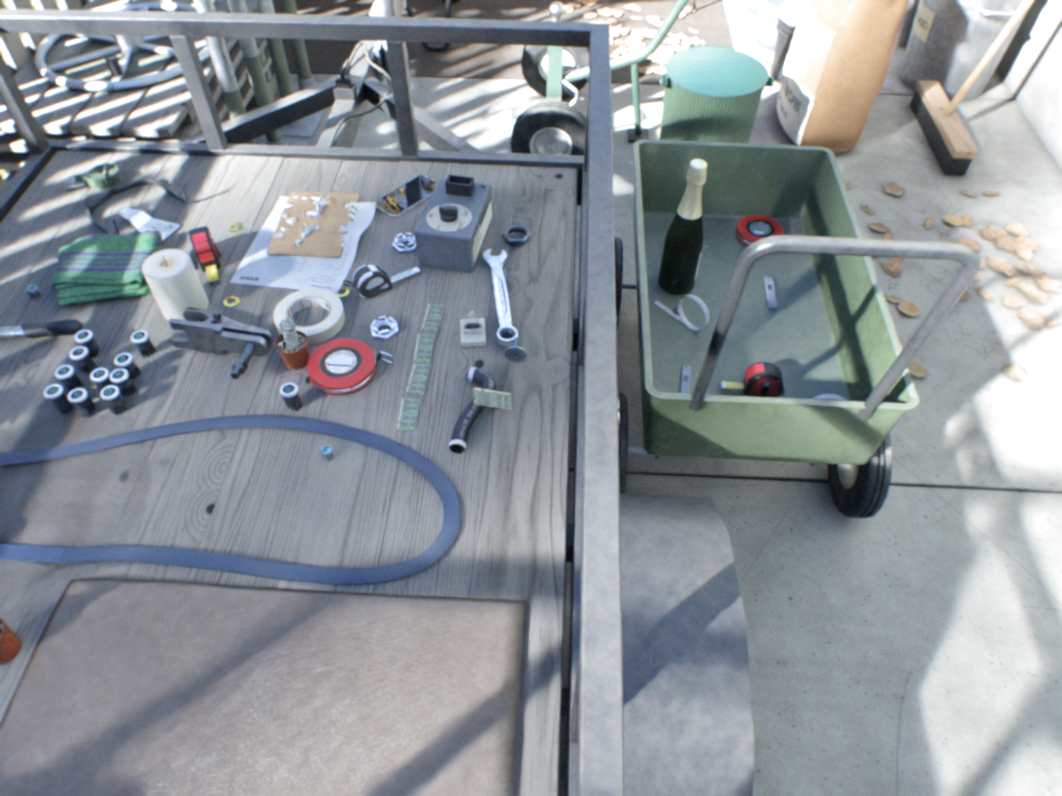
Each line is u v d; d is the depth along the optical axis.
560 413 1.280
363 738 0.943
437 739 0.943
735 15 3.356
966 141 2.558
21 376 1.319
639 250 1.598
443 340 1.382
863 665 1.524
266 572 1.082
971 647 1.549
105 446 1.219
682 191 1.948
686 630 0.955
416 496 1.173
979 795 1.372
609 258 1.057
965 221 2.437
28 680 0.982
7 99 1.625
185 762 0.923
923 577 1.647
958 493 1.784
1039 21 2.784
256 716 0.959
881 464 1.564
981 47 2.733
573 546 1.153
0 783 0.903
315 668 0.998
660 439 1.463
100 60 2.365
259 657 1.007
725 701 0.916
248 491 1.177
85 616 1.037
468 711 0.964
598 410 0.887
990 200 2.513
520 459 1.220
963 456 1.852
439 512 1.155
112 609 1.043
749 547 1.691
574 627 1.030
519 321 1.416
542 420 1.270
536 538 1.130
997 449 1.866
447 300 1.448
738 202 1.963
